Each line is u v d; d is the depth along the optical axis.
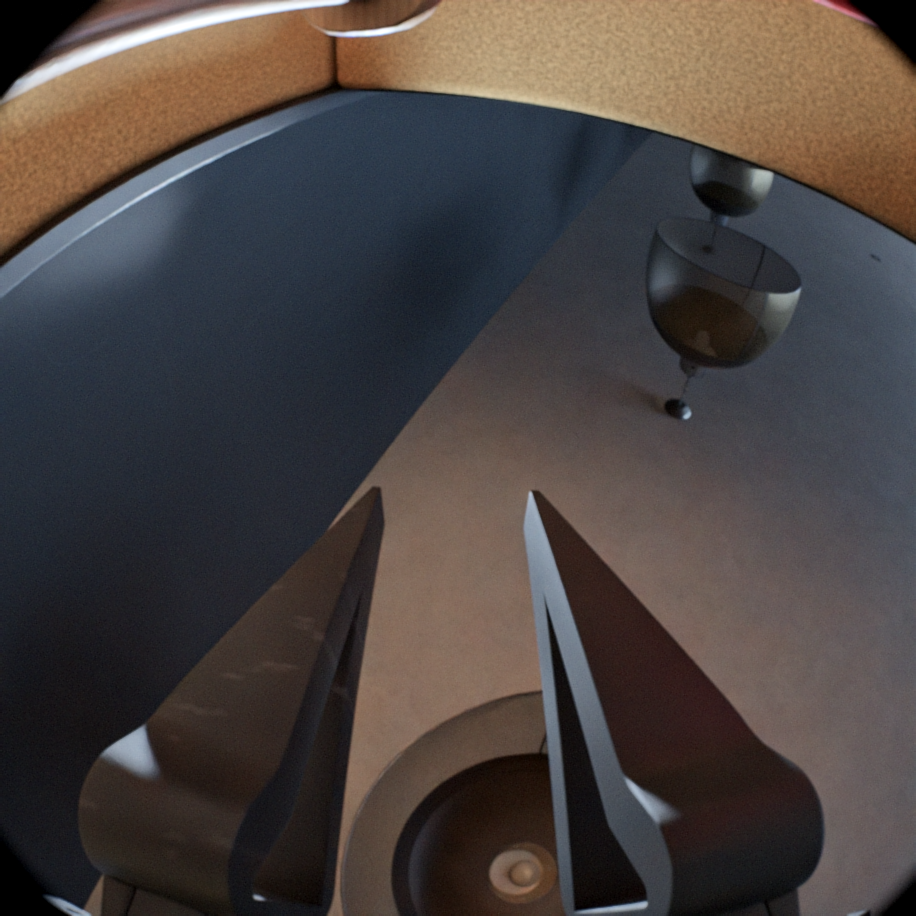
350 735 0.087
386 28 0.128
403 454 2.178
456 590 1.805
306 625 0.071
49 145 0.433
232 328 1.123
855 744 1.388
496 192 2.222
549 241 3.319
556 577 0.083
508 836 1.006
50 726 0.829
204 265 0.961
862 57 0.449
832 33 0.448
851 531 2.004
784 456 2.275
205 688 0.060
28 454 0.696
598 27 0.638
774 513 2.058
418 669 1.619
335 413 1.709
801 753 1.399
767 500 2.101
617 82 0.708
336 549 0.084
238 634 0.068
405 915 0.775
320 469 1.743
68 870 0.847
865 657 1.612
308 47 0.773
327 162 1.166
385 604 1.759
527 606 1.777
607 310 2.929
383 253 1.601
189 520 1.201
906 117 0.477
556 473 2.148
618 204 4.060
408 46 0.781
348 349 1.639
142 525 1.044
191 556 1.245
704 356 1.894
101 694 1.000
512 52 0.732
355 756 1.424
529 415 2.349
